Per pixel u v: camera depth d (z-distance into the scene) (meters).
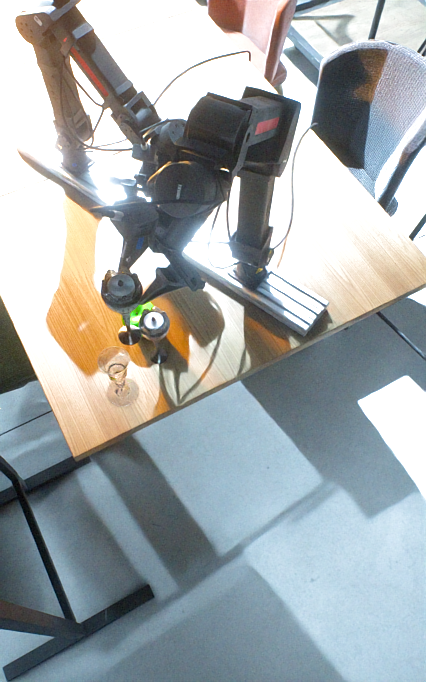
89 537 1.774
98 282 1.311
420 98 1.622
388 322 1.986
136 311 1.204
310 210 1.417
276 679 1.597
